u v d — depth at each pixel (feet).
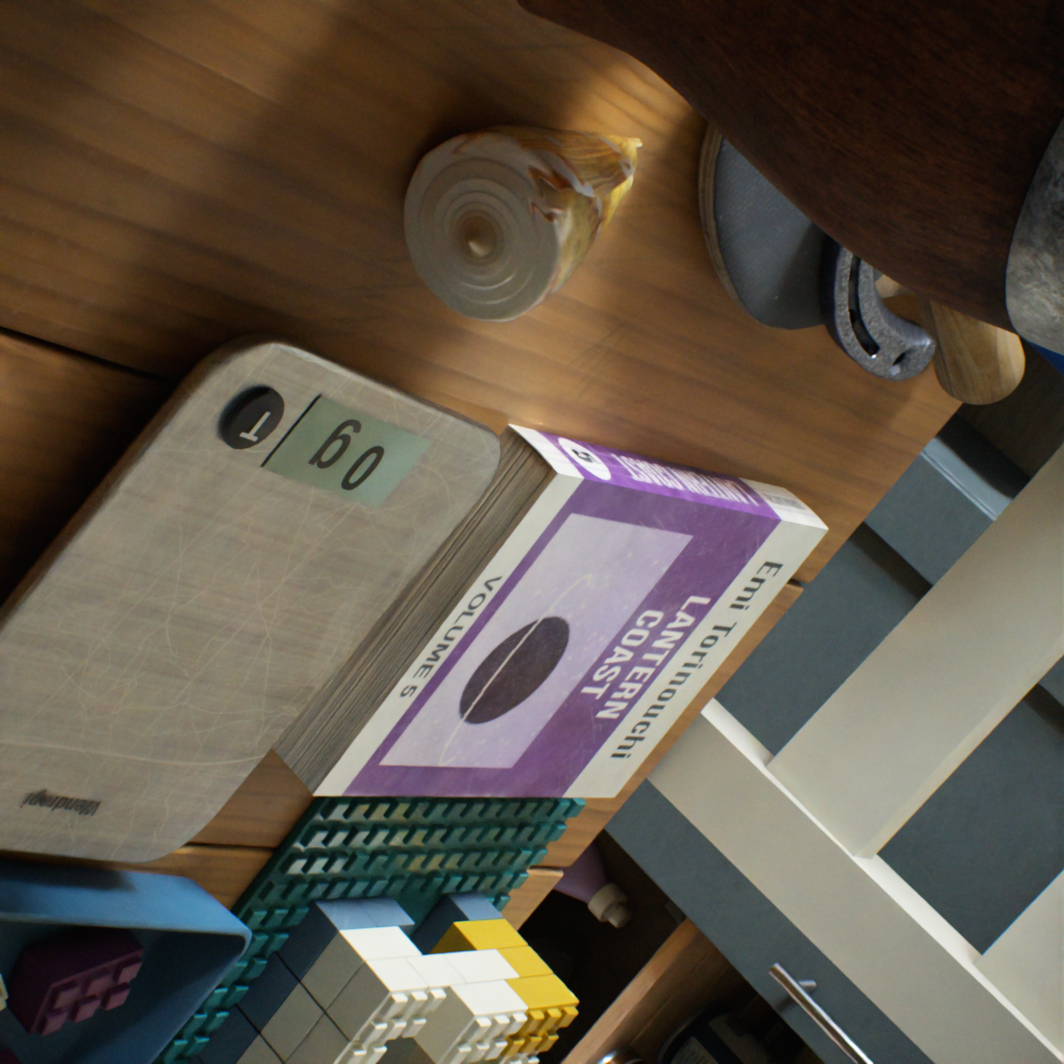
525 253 2.240
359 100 2.180
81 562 2.239
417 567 2.622
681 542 2.940
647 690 3.144
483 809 3.210
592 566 2.834
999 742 6.903
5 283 2.041
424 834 3.132
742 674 7.250
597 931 8.921
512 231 2.237
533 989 3.239
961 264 1.936
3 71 1.892
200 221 2.147
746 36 1.972
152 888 2.743
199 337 2.247
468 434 2.519
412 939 3.326
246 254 2.215
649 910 8.847
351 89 2.163
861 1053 6.781
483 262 2.257
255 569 2.427
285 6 2.044
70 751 2.424
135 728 2.472
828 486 3.300
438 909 3.312
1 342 2.086
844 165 1.942
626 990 7.337
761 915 7.100
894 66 1.875
